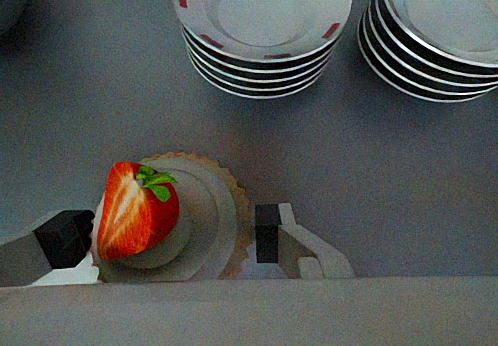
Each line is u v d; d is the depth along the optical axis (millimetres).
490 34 145
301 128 158
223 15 142
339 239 136
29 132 149
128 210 65
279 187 144
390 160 153
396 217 141
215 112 159
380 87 172
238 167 147
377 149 155
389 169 151
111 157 146
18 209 134
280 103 164
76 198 137
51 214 93
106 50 172
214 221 84
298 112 162
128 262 73
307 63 125
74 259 90
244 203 101
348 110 164
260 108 162
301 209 141
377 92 170
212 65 133
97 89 161
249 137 154
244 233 97
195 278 84
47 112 154
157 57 172
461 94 142
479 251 137
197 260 80
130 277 76
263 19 143
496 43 140
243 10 144
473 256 136
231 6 145
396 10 135
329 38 123
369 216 141
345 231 137
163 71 168
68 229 87
